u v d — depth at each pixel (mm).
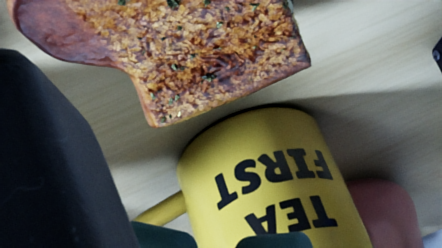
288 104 583
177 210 582
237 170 556
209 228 557
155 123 468
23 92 98
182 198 583
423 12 553
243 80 461
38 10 403
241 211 546
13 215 94
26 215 94
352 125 617
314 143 572
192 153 576
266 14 437
